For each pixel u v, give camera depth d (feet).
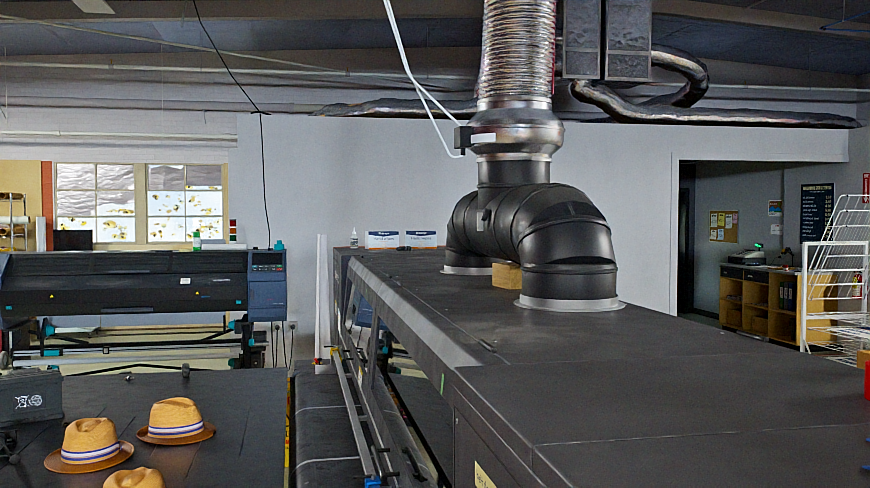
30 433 9.174
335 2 27.085
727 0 29.559
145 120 34.203
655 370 3.821
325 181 24.925
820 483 2.256
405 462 5.867
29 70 33.149
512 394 3.328
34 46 31.518
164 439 8.825
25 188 33.229
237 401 10.694
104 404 10.526
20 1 25.023
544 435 2.729
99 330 34.076
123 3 25.664
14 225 33.205
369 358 8.611
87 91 33.661
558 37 27.235
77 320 20.052
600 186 26.879
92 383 11.781
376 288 8.672
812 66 39.945
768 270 30.611
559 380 3.598
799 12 30.549
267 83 35.209
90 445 7.994
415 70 36.579
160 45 32.742
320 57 35.644
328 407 10.373
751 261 33.009
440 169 25.685
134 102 33.275
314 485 7.463
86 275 19.298
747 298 32.593
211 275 19.867
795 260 31.903
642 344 4.547
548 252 6.097
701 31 34.349
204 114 34.121
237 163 24.399
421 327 5.705
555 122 7.589
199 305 19.562
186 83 34.488
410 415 9.977
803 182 31.367
